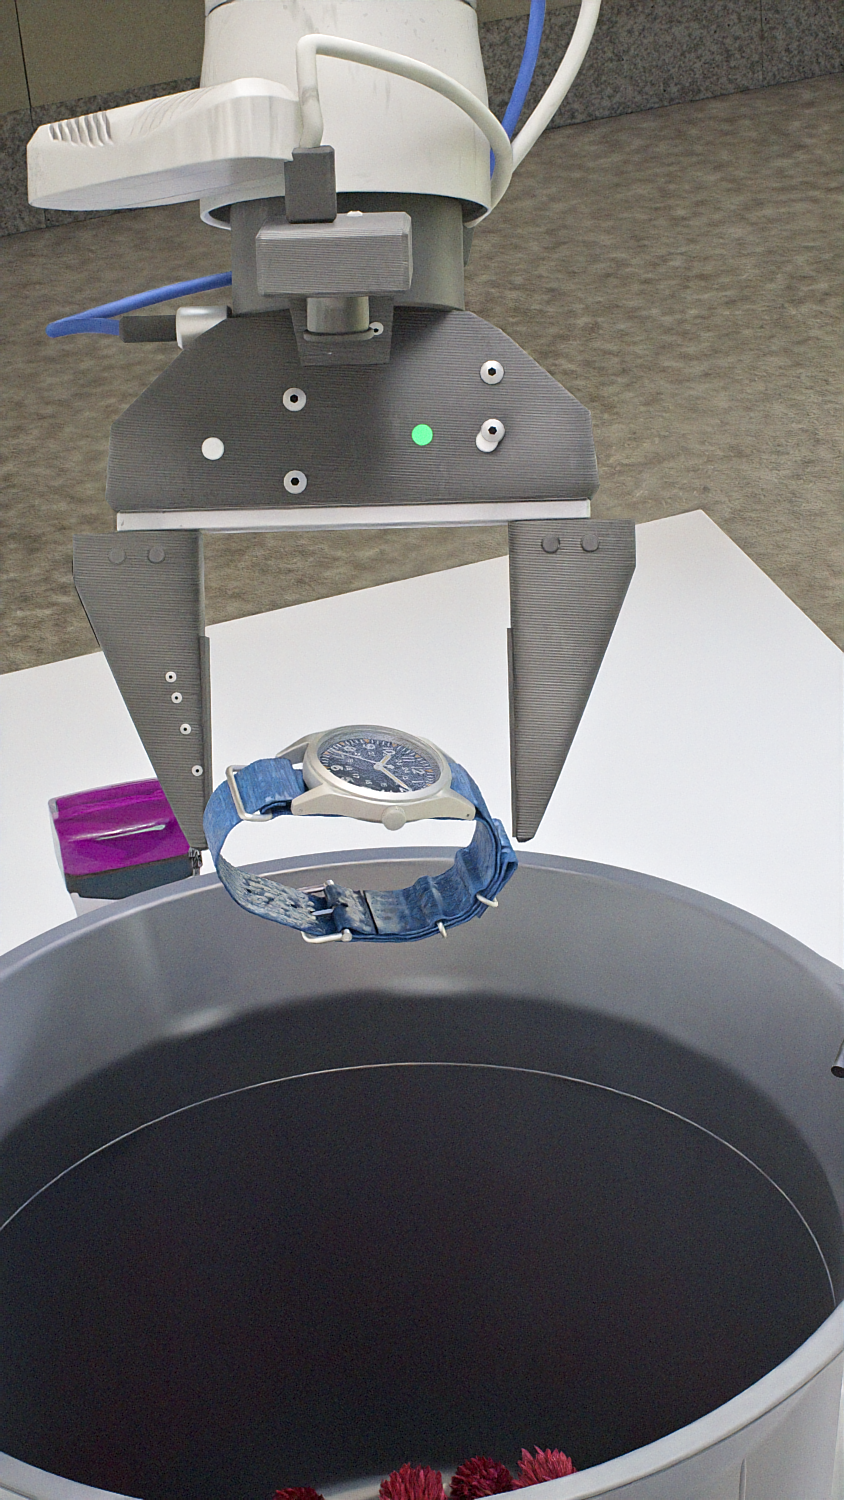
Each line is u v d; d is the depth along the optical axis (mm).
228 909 1143
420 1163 1179
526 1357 1204
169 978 1139
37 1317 1128
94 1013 1127
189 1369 1186
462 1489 1176
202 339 933
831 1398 1006
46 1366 1135
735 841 1566
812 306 3888
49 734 1691
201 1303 1180
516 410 930
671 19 4379
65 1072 1120
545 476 930
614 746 1642
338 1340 1206
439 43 918
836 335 3820
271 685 1714
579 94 4387
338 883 1147
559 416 930
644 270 4004
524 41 4332
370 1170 1180
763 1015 1091
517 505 938
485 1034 1154
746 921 1101
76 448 3727
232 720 1689
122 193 913
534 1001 1143
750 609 1742
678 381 3754
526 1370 1206
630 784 1613
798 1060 1076
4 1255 1109
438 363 930
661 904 1117
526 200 4203
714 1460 935
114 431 935
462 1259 1193
